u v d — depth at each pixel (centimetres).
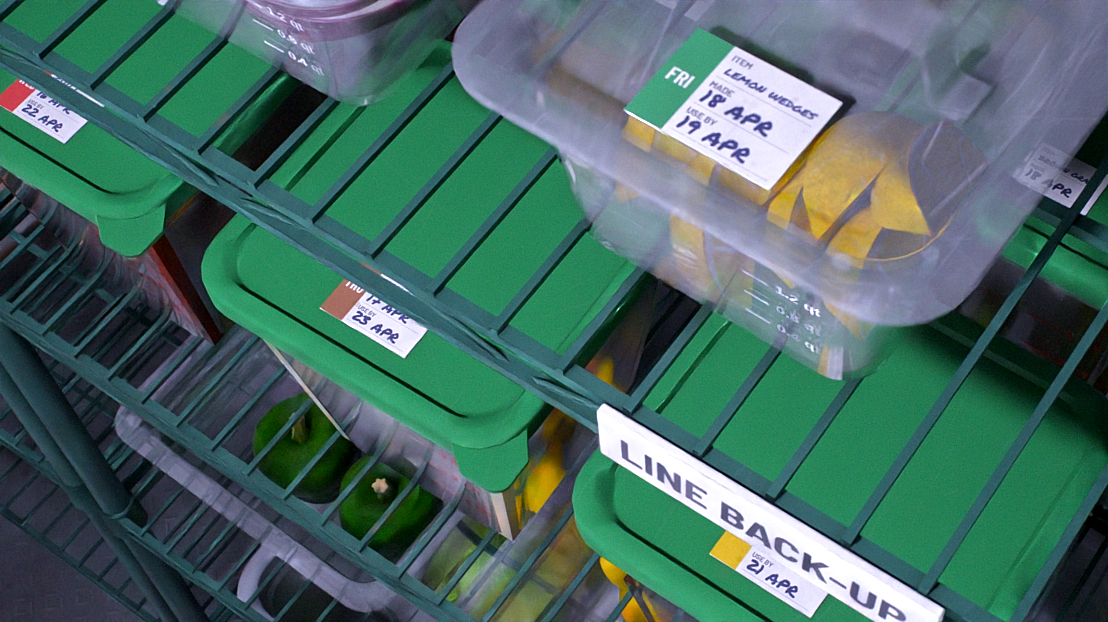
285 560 134.9
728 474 55.3
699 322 58.0
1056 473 74.0
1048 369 76.4
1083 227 59.5
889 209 55.2
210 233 92.7
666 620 83.9
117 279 102.8
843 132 57.3
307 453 130.4
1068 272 79.1
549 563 160.1
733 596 71.9
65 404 123.9
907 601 52.6
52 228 101.6
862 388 76.7
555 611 92.1
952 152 57.3
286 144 62.9
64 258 106.1
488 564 159.2
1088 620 153.5
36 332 103.7
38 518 200.6
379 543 127.3
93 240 96.6
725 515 56.3
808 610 71.3
